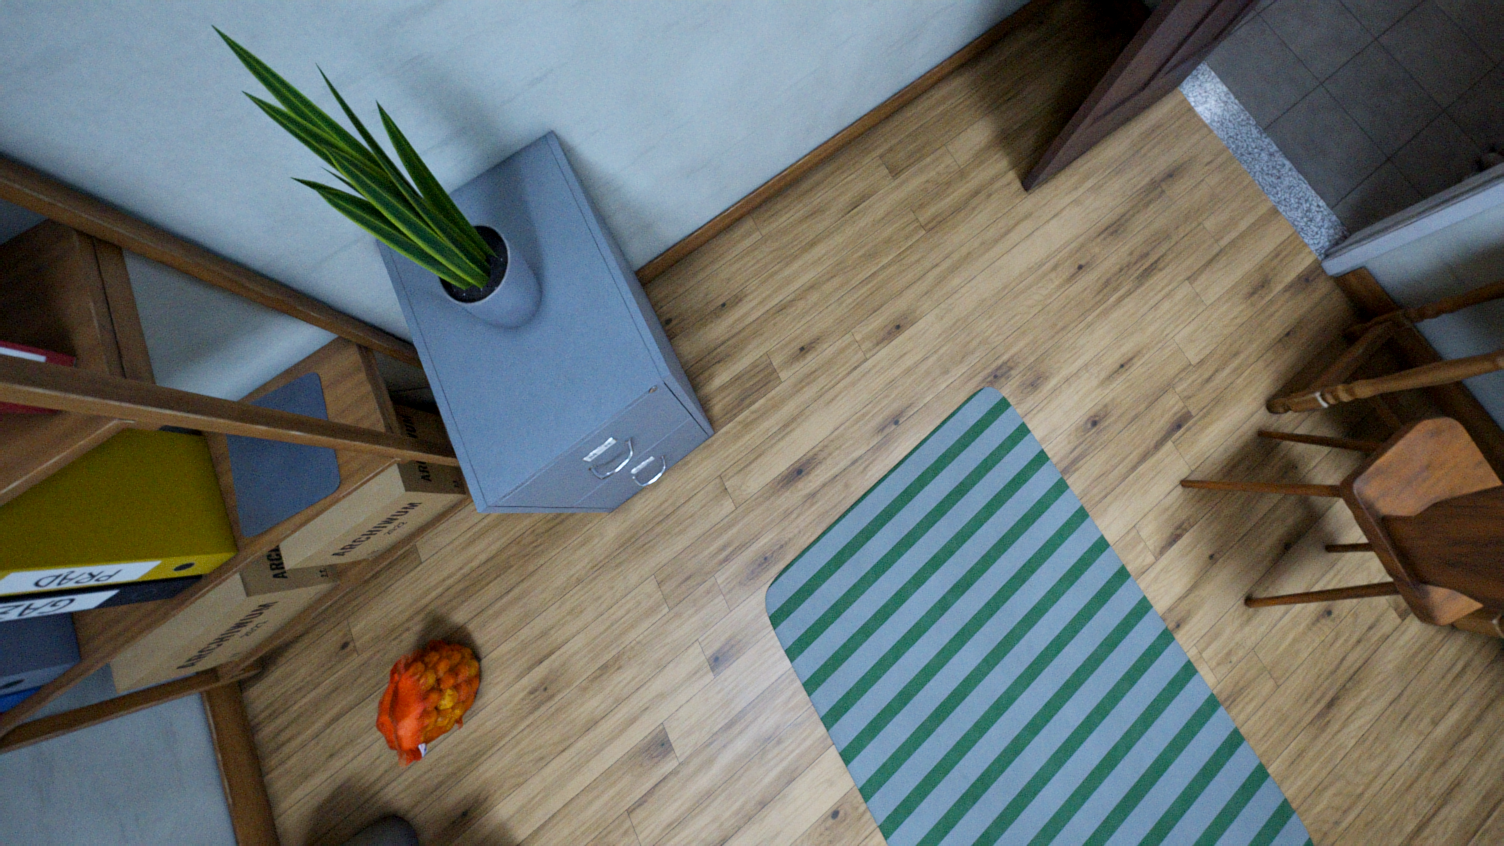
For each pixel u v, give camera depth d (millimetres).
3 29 516
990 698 1424
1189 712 1419
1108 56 1926
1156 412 1617
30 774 1017
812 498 1550
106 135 623
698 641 1457
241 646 1284
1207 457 1585
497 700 1420
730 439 1589
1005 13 1826
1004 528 1528
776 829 1354
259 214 800
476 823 1353
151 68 602
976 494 1550
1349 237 1753
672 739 1401
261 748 1390
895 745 1396
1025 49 1931
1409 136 1854
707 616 1472
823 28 1284
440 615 1469
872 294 1702
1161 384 1637
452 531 1522
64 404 533
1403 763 1398
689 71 1120
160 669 1122
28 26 524
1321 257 1742
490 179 985
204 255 775
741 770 1385
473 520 1529
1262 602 1437
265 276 883
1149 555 1518
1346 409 1622
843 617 1469
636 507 1541
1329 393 1436
